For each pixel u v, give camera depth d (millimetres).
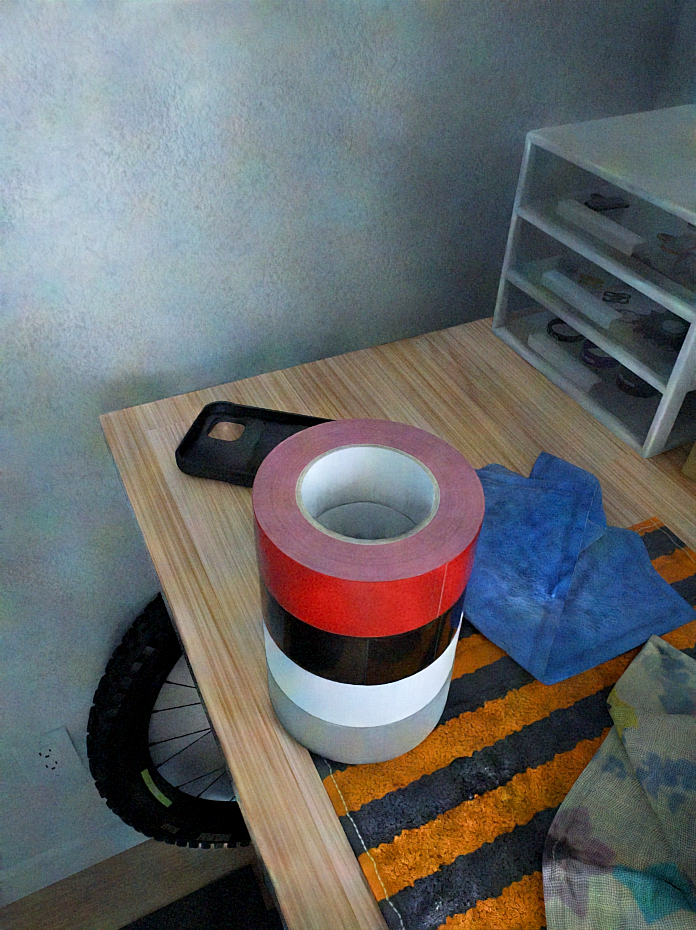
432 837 341
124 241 612
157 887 1208
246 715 388
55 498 744
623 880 311
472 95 671
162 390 720
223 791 1273
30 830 1105
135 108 553
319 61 592
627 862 327
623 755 371
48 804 1083
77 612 861
